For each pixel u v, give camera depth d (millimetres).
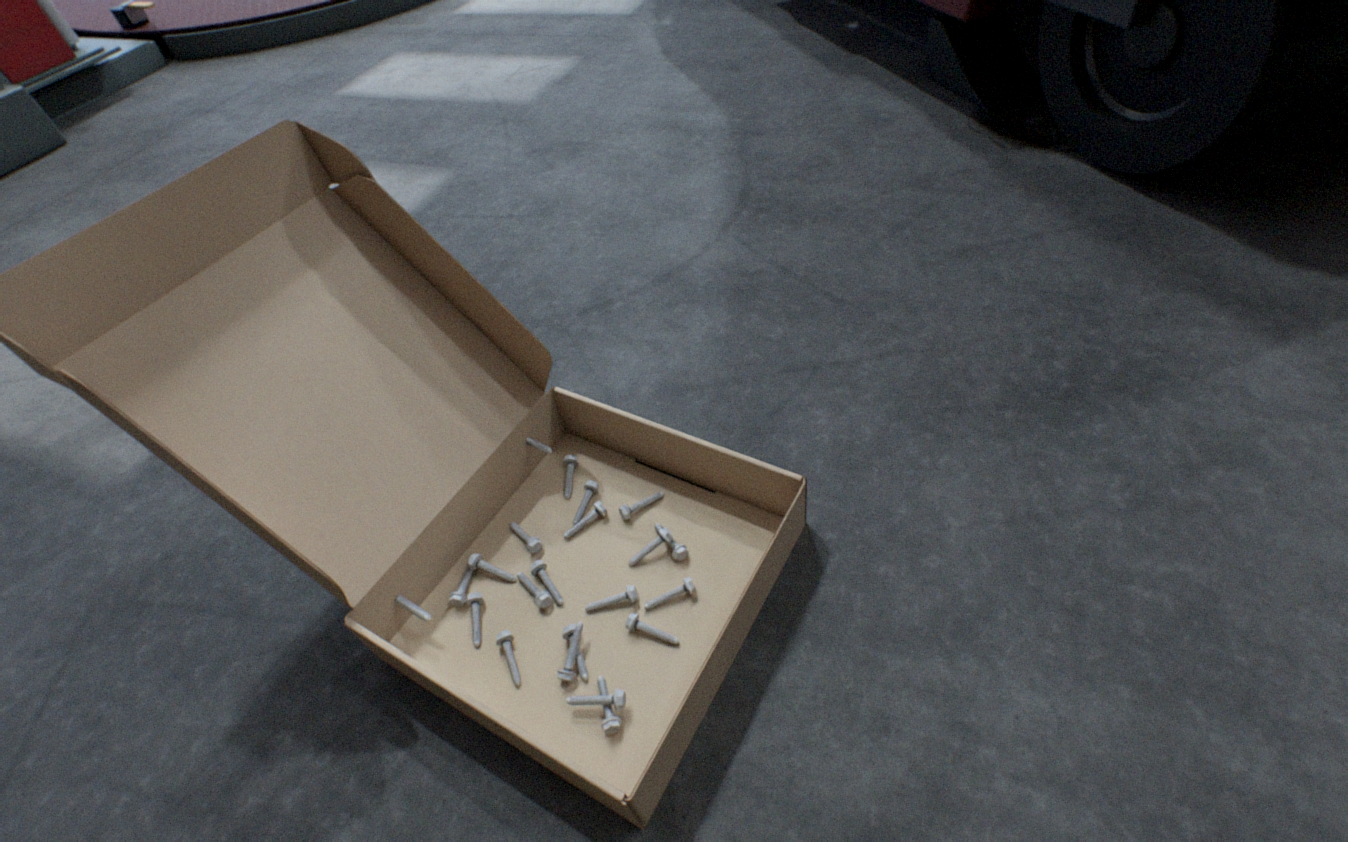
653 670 634
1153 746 547
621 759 585
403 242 721
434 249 700
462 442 722
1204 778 529
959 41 1285
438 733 619
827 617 651
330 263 699
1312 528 653
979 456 753
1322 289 862
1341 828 500
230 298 643
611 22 1800
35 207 1446
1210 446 727
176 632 720
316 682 665
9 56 1620
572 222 1166
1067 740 557
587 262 1083
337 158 686
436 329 740
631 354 928
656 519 745
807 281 989
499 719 546
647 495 768
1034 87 1281
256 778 611
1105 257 951
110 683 690
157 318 608
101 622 739
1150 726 556
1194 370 799
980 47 1290
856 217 1082
